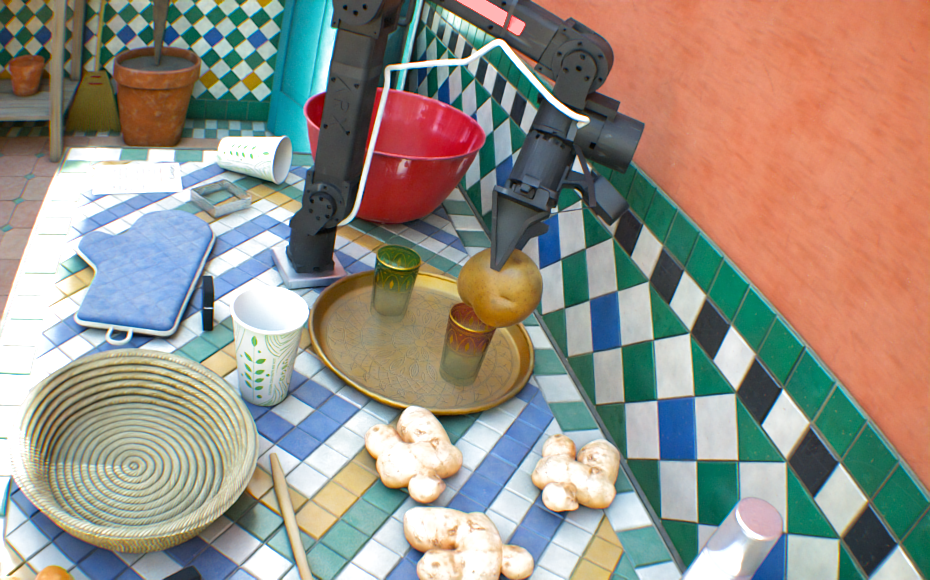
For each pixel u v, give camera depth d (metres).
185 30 2.888
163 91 2.645
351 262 1.037
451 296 1.017
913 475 0.495
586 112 0.770
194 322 0.852
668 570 0.696
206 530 0.616
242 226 1.053
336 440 0.752
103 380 0.685
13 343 0.735
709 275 0.758
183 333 0.829
